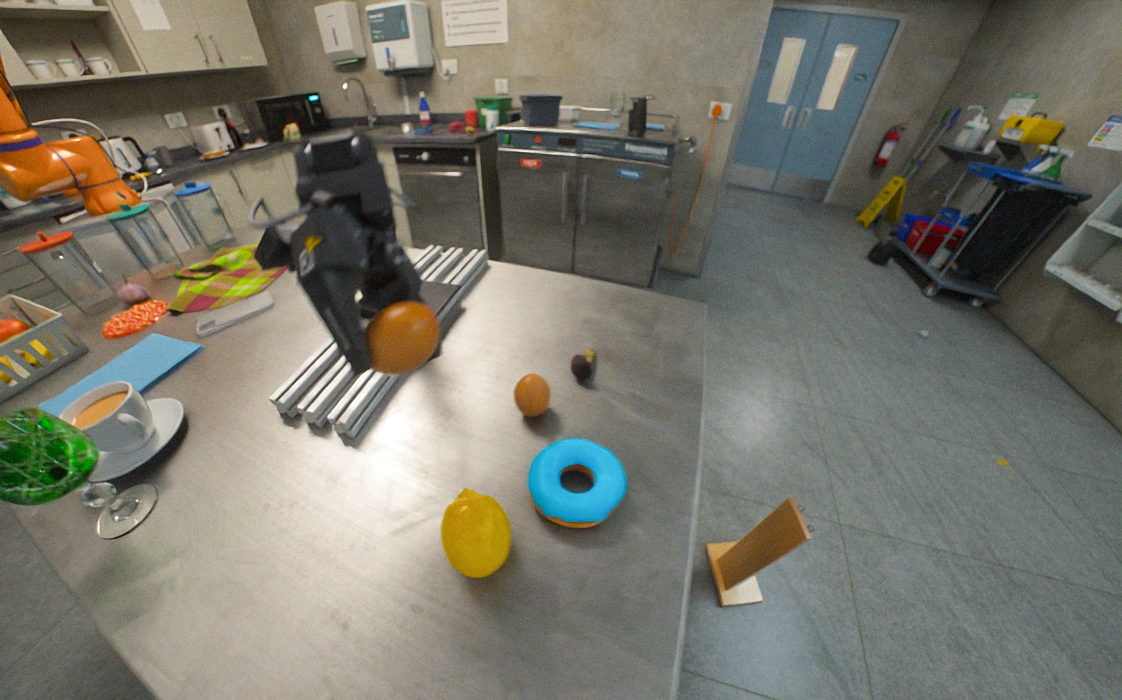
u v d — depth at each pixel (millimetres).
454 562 265
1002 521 1050
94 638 771
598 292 648
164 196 1306
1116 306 1313
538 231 1884
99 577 258
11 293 1144
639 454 392
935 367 1729
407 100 2282
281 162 2190
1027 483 1158
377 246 221
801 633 858
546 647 250
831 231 3355
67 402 413
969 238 2047
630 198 1598
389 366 209
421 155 1931
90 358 499
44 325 447
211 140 1900
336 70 2301
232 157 1853
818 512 1136
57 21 1269
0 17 1102
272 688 216
